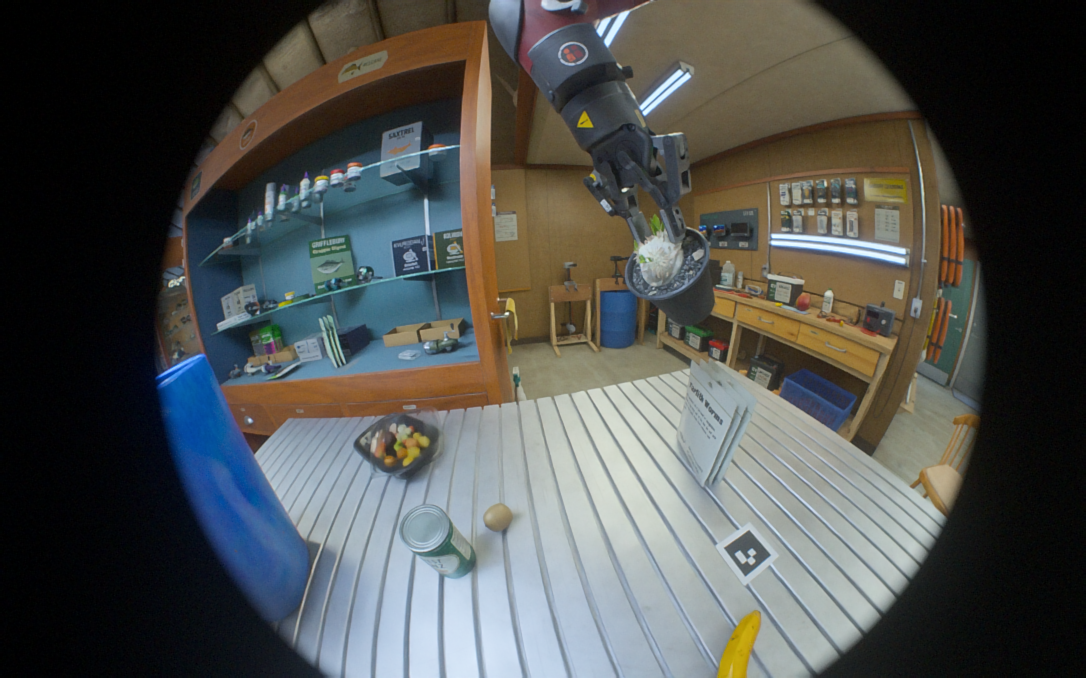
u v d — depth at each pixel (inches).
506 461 17.65
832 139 26.69
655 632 5.42
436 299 38.71
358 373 23.68
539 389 85.62
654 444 18.76
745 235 69.87
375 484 13.35
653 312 135.08
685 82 34.42
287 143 14.74
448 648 4.18
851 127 18.78
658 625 5.76
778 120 36.33
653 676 3.16
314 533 7.20
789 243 53.31
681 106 45.82
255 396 17.77
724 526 10.41
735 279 83.52
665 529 11.27
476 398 28.03
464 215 21.13
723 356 78.34
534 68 5.07
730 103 37.72
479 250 22.75
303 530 6.87
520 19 3.33
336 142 22.12
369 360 28.28
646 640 5.10
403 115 25.00
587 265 123.80
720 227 81.11
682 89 37.64
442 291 38.76
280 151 15.04
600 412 23.76
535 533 12.07
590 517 12.79
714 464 13.50
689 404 16.53
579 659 4.50
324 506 9.65
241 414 16.75
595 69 4.50
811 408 40.96
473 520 12.52
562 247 117.66
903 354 22.24
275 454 11.78
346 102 15.73
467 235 21.91
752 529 9.51
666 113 51.28
